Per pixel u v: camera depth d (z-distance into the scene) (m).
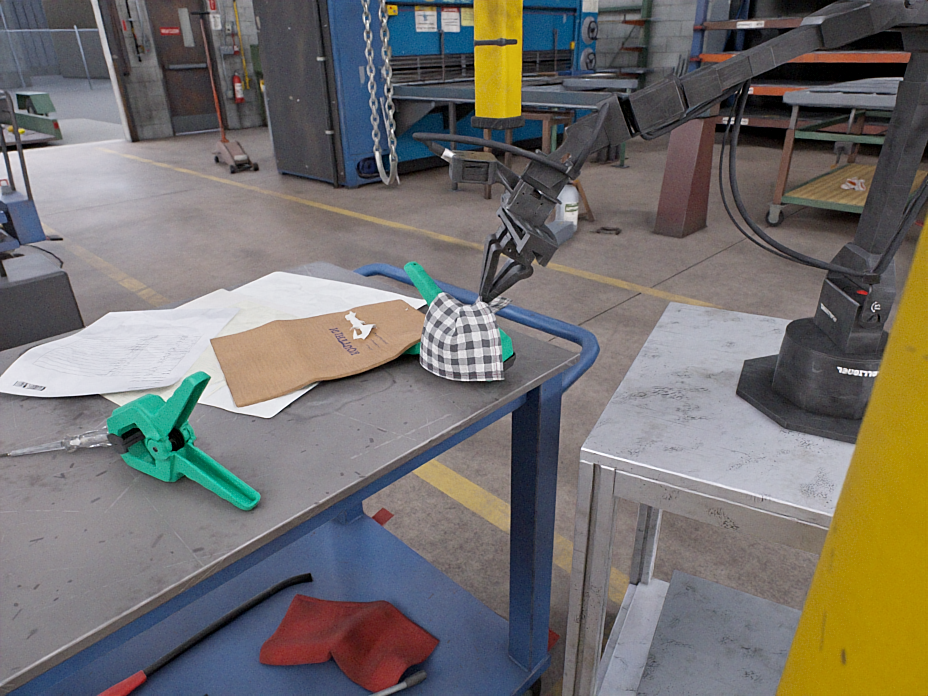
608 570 0.772
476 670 1.055
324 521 0.623
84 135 10.274
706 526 1.649
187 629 1.144
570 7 7.110
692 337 0.929
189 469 0.562
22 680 0.413
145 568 0.493
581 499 0.712
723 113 7.500
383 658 1.054
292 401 0.723
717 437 0.694
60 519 0.548
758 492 0.608
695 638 1.053
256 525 0.535
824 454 0.661
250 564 0.572
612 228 4.230
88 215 5.061
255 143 8.747
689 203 3.983
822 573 0.229
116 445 0.598
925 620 0.166
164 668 1.071
